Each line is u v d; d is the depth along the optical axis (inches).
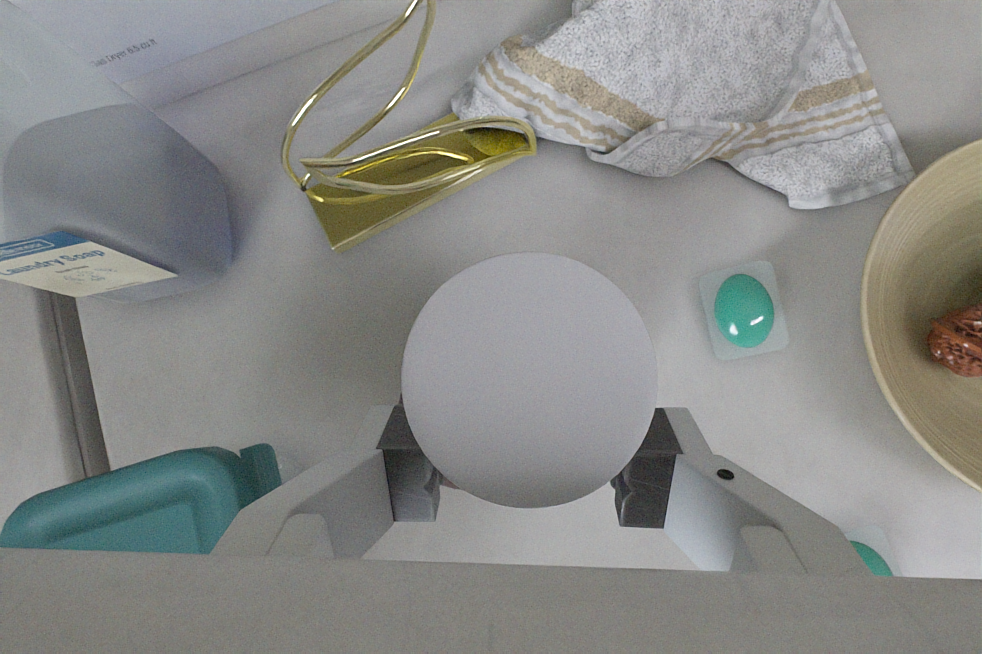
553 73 10.83
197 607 2.01
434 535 12.01
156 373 13.16
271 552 2.63
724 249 12.37
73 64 8.95
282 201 13.54
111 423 13.07
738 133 10.99
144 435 12.95
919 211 10.82
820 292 12.04
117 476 8.95
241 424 12.78
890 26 12.80
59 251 9.48
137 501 8.97
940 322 10.65
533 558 11.75
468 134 12.87
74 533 8.92
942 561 11.04
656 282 12.40
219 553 2.64
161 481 8.93
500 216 12.97
